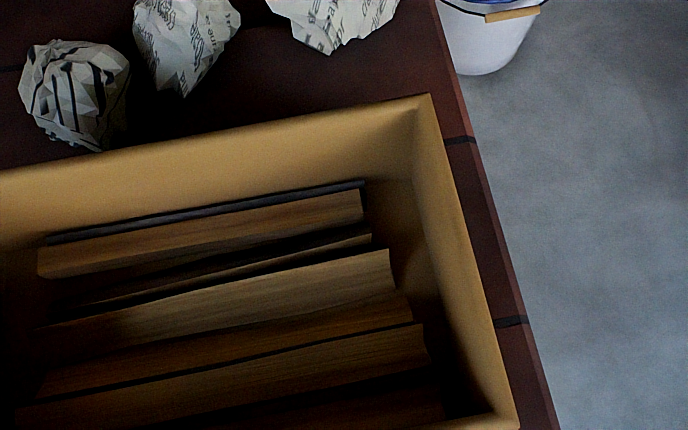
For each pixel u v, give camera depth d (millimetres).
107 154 357
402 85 471
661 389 1148
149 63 460
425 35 487
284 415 364
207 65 465
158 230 408
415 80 472
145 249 402
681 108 1360
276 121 360
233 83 479
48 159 462
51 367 392
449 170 345
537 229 1273
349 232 404
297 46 489
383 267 397
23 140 469
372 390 366
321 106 468
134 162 359
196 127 466
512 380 389
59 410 366
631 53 1417
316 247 398
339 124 362
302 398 364
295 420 362
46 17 511
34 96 427
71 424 362
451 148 450
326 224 410
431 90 469
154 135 466
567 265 1243
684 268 1229
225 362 373
